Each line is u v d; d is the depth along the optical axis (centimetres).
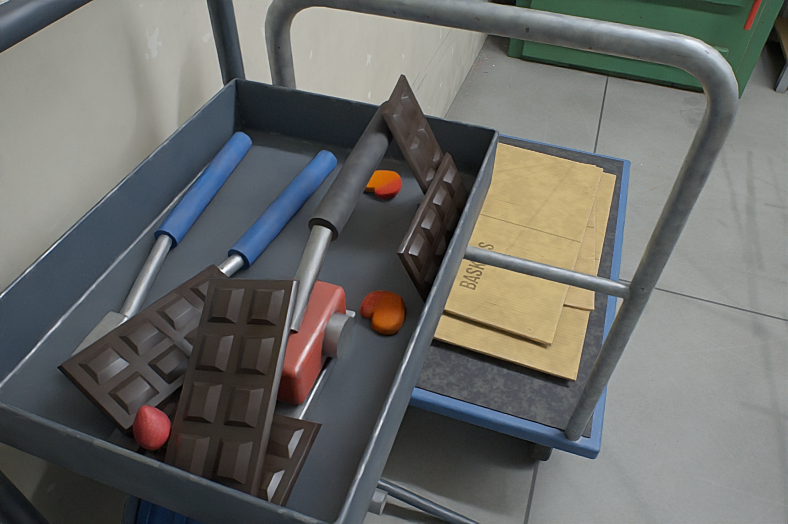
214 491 30.7
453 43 203.0
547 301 120.1
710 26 217.4
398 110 46.3
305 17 94.5
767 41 272.1
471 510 117.1
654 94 234.2
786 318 153.8
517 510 117.2
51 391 40.8
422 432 128.8
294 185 54.1
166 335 41.5
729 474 123.2
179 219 50.8
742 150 208.2
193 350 37.7
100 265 48.1
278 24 64.3
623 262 167.1
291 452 35.4
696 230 177.4
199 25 69.4
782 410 134.2
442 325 117.2
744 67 225.5
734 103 54.8
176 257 50.3
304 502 35.9
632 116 222.0
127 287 47.8
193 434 35.4
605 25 54.2
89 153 57.9
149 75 63.4
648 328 150.5
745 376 140.7
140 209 51.2
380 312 45.5
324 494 36.3
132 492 35.6
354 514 31.9
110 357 38.8
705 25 217.7
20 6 36.3
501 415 106.5
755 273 165.2
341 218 40.4
